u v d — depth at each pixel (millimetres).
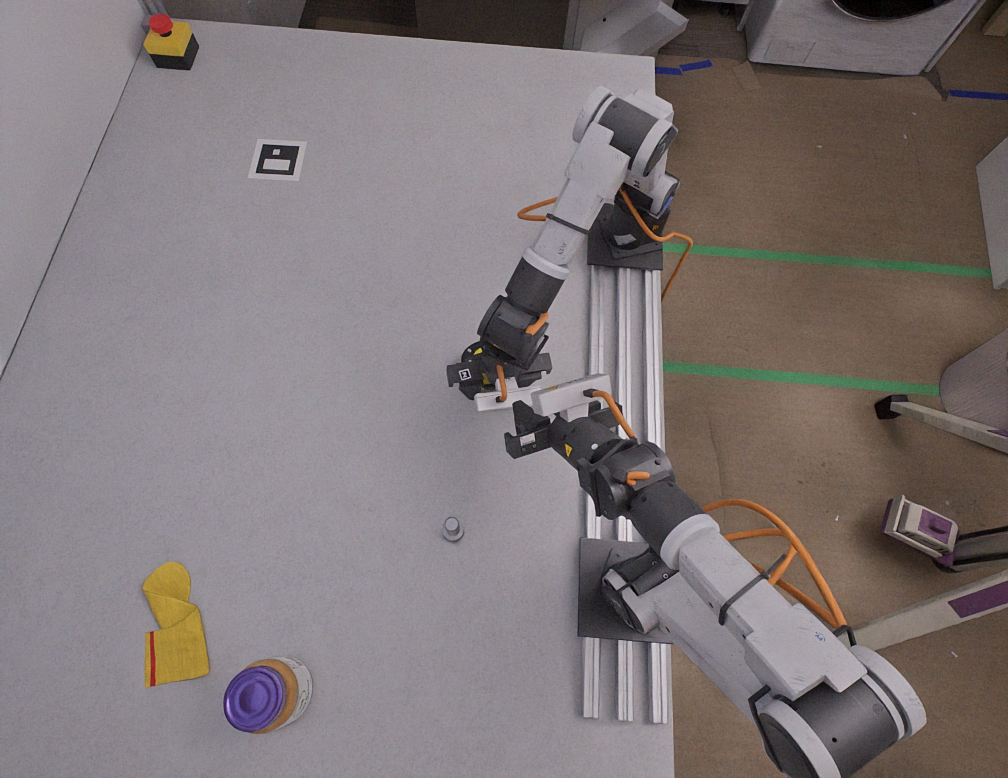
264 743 767
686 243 2114
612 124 642
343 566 852
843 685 420
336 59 1225
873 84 2434
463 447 924
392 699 791
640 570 696
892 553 1729
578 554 869
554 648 820
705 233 2133
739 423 1865
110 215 1064
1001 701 1591
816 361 1955
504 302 713
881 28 2262
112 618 817
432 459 915
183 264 1031
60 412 925
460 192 1108
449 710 788
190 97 1174
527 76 1223
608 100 647
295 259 1042
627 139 640
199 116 1157
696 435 1846
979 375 1762
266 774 754
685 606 631
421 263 1047
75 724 768
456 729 780
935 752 1541
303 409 939
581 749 776
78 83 1056
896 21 2233
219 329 987
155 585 832
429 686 798
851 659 430
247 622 820
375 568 852
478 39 1879
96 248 1038
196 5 1879
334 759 763
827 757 401
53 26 990
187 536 861
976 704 1586
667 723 772
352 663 805
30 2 941
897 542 1741
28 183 966
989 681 1609
